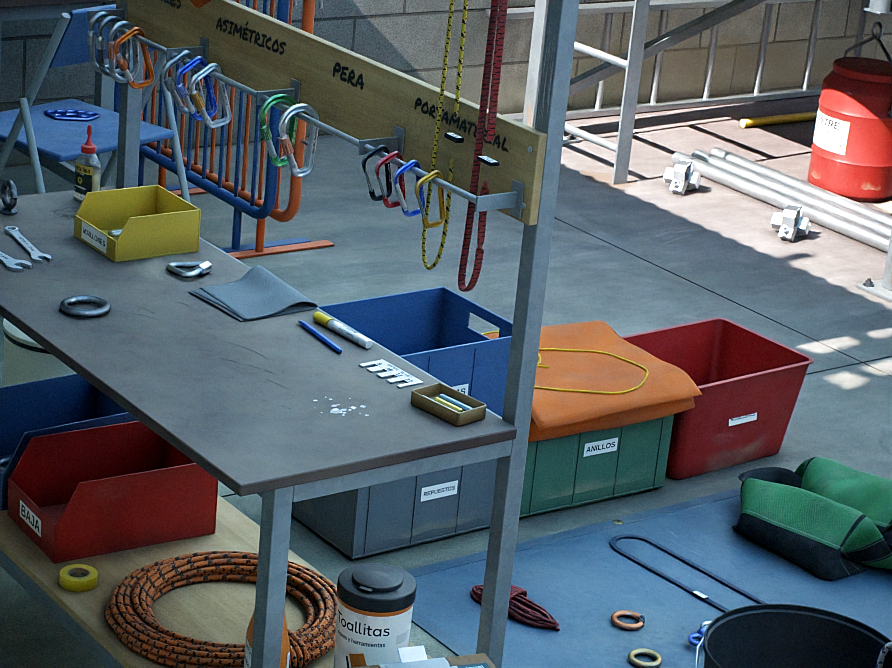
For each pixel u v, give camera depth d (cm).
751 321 577.8
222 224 613.7
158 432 290.8
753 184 690.9
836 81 692.9
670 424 461.0
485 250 614.1
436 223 299.1
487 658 302.4
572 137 735.9
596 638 399.7
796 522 437.2
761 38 813.6
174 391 301.7
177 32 361.0
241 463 280.8
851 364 553.8
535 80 728.3
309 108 323.0
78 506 348.5
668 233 646.6
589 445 448.6
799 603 421.2
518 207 291.3
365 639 311.6
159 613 337.4
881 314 593.8
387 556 424.1
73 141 517.3
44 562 349.9
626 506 457.2
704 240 643.4
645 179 700.7
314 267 585.7
